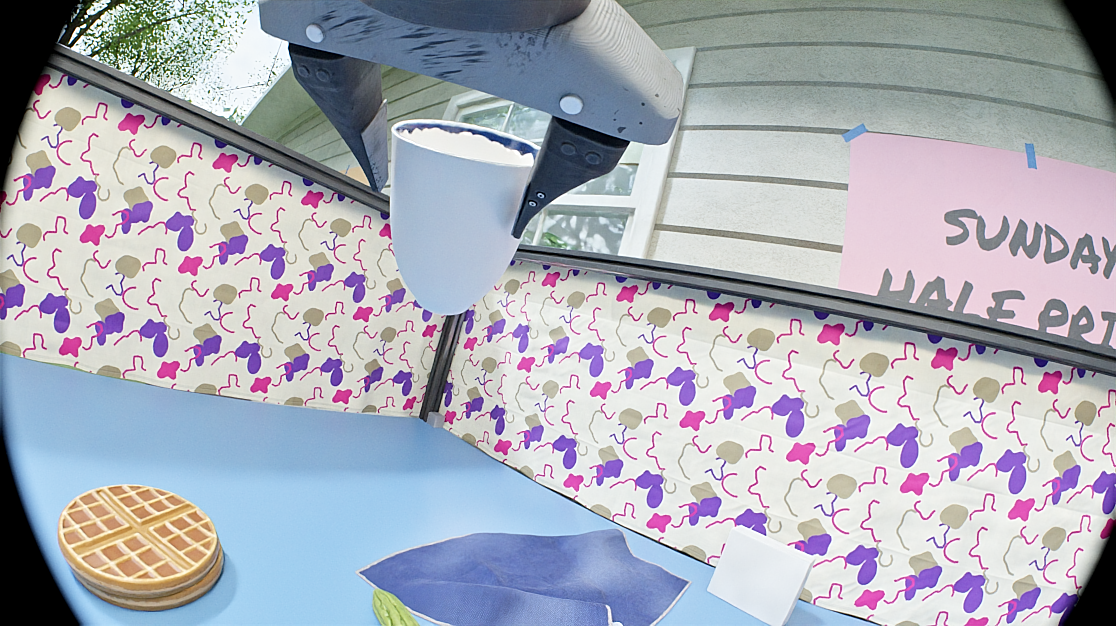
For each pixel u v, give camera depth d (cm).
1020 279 52.9
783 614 48.9
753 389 75.1
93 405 40.1
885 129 74.1
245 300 75.4
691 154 101.8
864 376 64.2
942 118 66.1
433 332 120.6
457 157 15.3
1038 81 50.8
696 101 104.2
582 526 77.1
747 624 49.6
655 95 9.5
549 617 42.6
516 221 16.9
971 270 59.7
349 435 84.6
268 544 37.7
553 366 102.5
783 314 74.8
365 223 96.4
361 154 14.2
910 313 57.9
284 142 397.1
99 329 48.9
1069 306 45.3
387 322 106.9
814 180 82.5
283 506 47.0
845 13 82.7
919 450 55.3
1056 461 38.5
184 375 64.9
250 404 76.1
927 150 67.8
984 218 58.9
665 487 80.3
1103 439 33.3
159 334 59.9
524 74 9.0
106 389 46.6
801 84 87.7
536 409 102.8
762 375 74.7
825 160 81.6
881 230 72.2
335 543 44.6
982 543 43.7
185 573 22.9
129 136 47.8
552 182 13.4
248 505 42.9
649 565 65.3
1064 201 47.4
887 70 74.8
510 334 112.6
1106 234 40.5
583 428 94.3
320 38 8.3
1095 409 35.6
